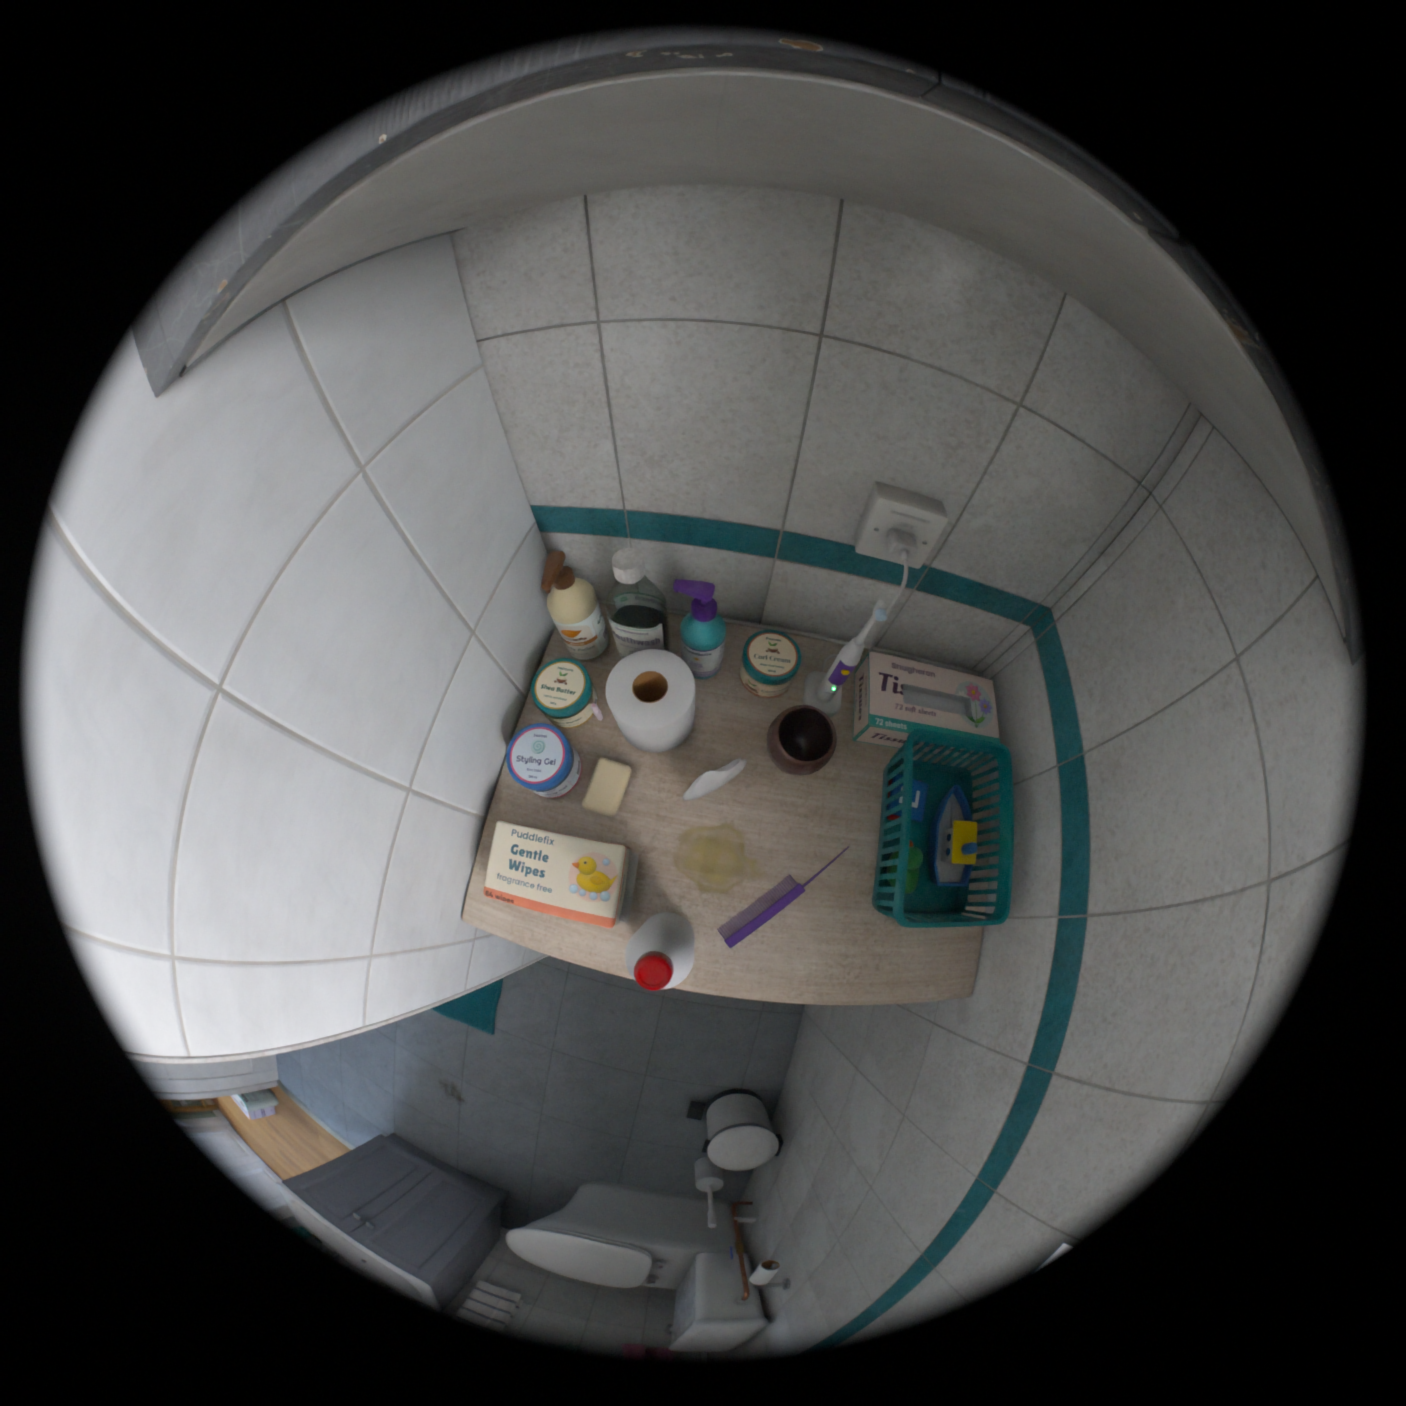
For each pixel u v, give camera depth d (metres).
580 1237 0.324
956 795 0.506
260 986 0.125
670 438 0.383
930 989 0.410
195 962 0.069
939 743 0.479
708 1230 0.447
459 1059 0.909
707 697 0.606
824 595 0.565
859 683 0.590
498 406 0.355
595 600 0.540
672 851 0.511
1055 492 0.292
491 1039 0.969
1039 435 0.247
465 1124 0.756
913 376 0.255
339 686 0.252
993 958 0.395
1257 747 0.085
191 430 0.056
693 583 0.471
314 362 0.123
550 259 0.197
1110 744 0.300
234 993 0.094
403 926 0.338
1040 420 0.233
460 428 0.313
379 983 0.279
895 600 0.409
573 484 0.461
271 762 0.184
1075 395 0.187
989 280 0.138
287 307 0.070
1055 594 0.416
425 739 0.381
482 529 0.410
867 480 0.377
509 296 0.230
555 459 0.426
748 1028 1.034
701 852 0.509
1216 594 0.140
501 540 0.456
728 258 0.195
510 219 0.149
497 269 0.199
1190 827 0.155
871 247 0.156
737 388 0.316
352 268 0.094
